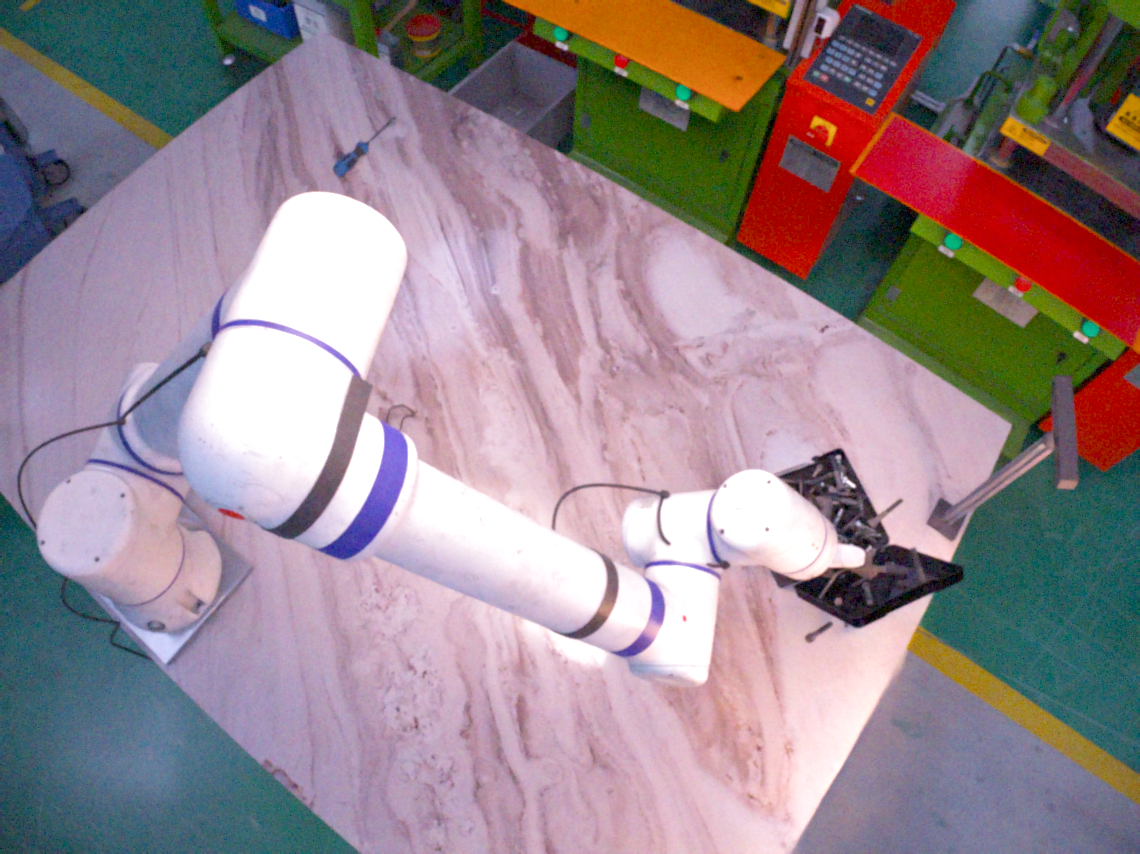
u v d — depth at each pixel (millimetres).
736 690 1199
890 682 1982
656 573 959
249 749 1126
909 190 1688
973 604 2082
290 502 590
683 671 894
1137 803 1825
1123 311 1573
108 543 955
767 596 1269
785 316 1517
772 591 1273
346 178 1635
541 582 759
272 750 1128
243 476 563
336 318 621
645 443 1383
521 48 2675
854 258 2608
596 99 2368
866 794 1851
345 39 2653
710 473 1363
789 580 1217
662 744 1159
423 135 1699
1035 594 2098
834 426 1413
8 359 1411
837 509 1290
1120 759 1883
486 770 1133
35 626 1942
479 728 1160
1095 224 1688
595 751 1152
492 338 1467
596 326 1488
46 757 1789
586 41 1937
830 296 2530
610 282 1535
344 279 633
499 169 1659
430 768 1130
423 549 681
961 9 3366
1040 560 2145
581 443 1379
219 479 563
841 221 2395
